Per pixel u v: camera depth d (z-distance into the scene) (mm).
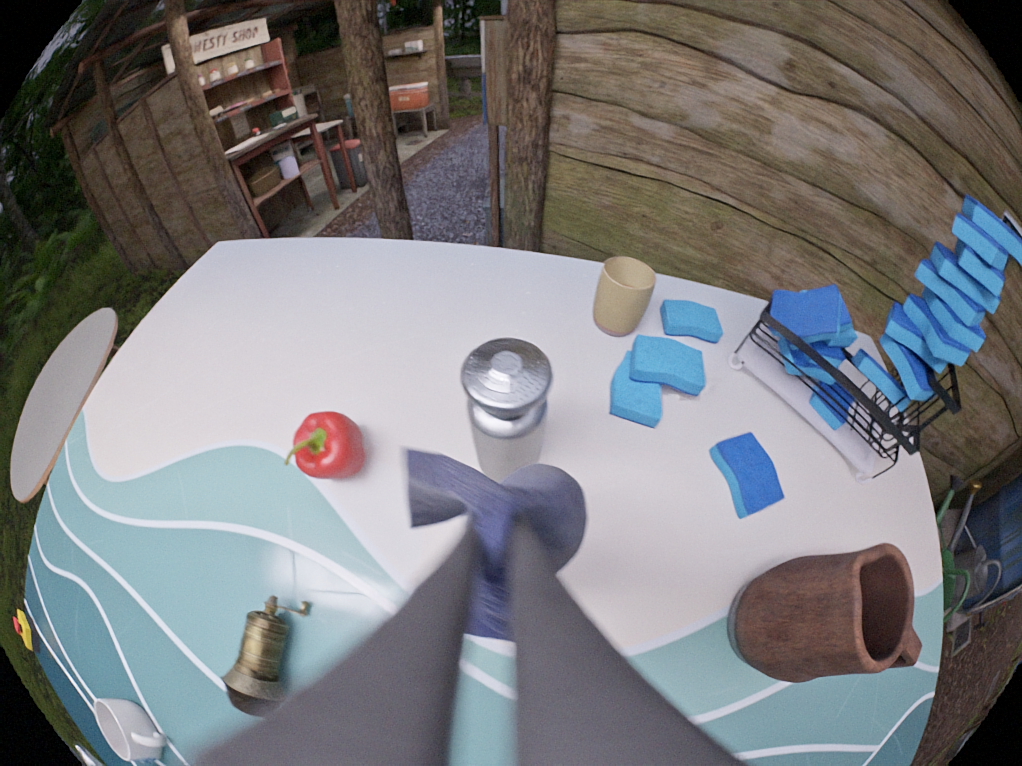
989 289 116
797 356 392
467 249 645
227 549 299
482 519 84
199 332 515
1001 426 425
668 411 429
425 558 319
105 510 285
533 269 605
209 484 344
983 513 475
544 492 111
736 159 708
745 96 568
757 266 890
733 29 447
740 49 477
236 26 1011
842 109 429
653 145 810
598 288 466
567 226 1184
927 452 786
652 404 403
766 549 314
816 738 155
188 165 1324
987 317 377
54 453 396
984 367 442
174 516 309
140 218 1676
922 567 248
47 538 203
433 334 504
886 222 532
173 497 324
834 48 320
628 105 752
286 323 522
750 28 421
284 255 659
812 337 345
